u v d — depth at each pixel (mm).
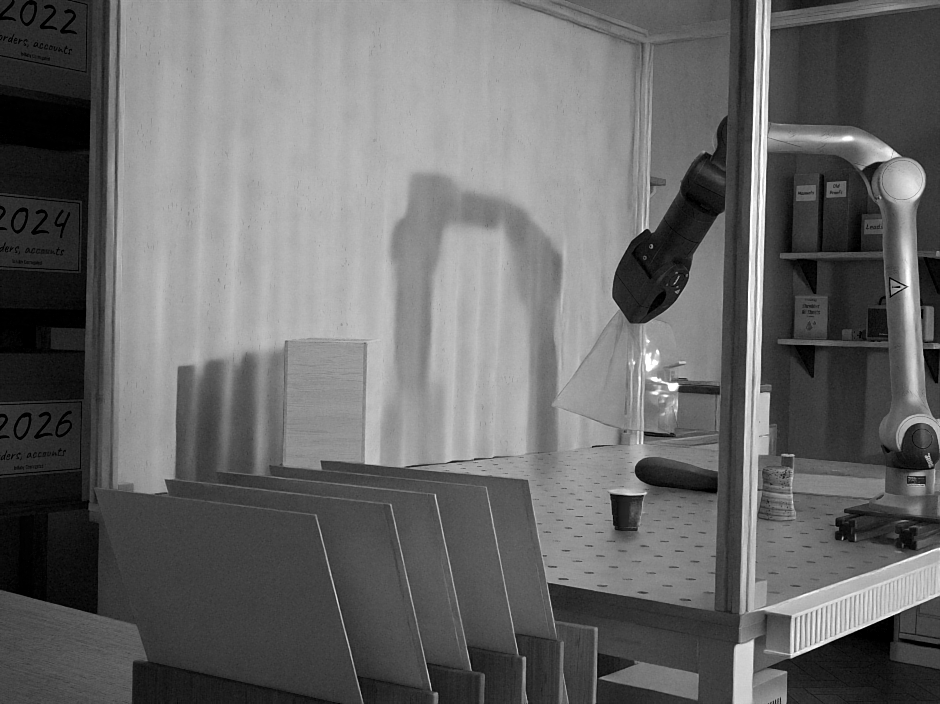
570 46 2921
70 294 2177
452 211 2625
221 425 2174
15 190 2093
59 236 2157
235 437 2217
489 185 2731
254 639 474
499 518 553
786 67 5141
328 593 444
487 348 2737
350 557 476
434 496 486
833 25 5141
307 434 1926
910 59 4954
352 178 2396
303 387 1924
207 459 2163
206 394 2161
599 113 3025
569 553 1624
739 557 1298
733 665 1313
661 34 3083
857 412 5084
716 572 1314
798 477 2478
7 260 2086
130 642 841
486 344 2736
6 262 2084
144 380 2051
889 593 1526
